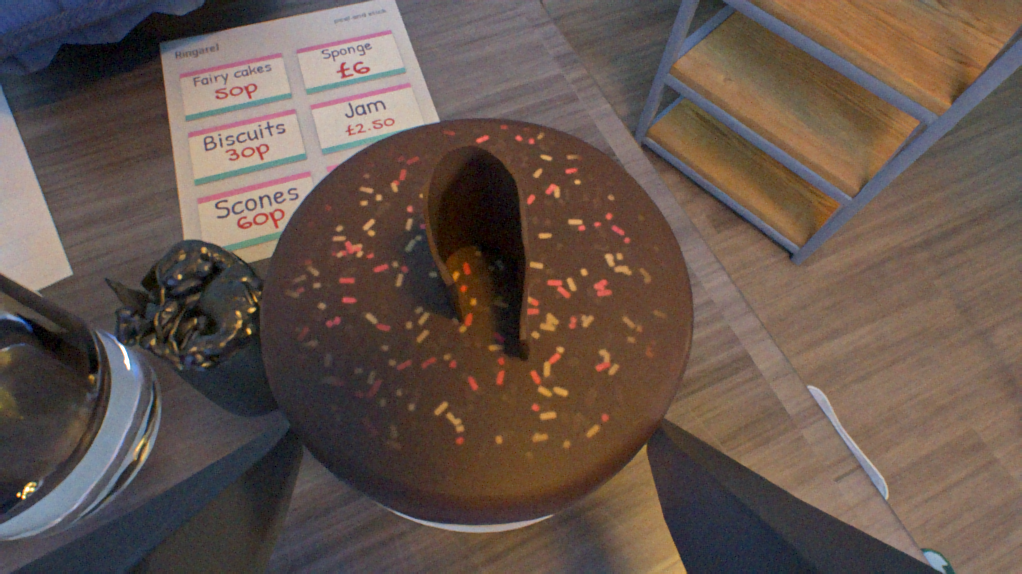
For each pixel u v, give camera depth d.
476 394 0.097
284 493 0.111
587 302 0.105
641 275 0.108
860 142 1.060
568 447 0.094
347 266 0.107
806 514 0.084
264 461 0.101
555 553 0.156
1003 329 1.188
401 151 0.118
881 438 1.083
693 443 0.108
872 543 0.078
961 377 1.140
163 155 0.207
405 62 0.230
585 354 0.101
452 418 0.095
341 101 0.219
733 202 1.252
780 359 0.181
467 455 0.093
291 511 0.158
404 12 0.242
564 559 0.155
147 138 0.210
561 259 0.109
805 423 0.173
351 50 0.231
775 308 1.192
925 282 1.229
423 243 0.109
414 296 0.105
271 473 0.104
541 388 0.098
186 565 0.081
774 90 1.109
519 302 0.096
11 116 0.212
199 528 0.084
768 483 0.094
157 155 0.207
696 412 0.173
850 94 1.111
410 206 0.113
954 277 1.237
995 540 1.013
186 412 0.168
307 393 0.096
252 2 0.242
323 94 0.221
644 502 0.162
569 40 1.505
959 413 1.109
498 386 0.098
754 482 0.094
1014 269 1.250
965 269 1.246
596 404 0.097
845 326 1.179
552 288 0.106
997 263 1.255
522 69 0.231
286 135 0.212
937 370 1.145
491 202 0.093
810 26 0.879
